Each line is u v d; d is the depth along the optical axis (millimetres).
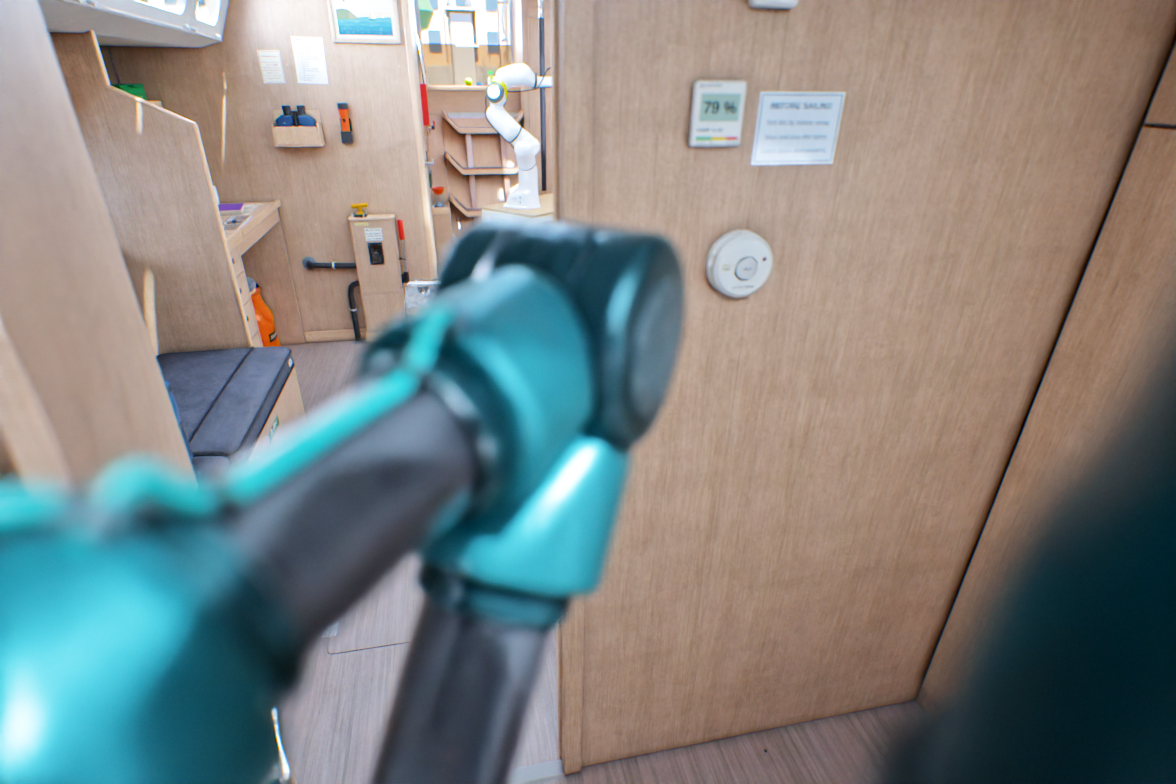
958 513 1322
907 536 1322
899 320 1062
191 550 131
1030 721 57
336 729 1536
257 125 3200
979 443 1239
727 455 1120
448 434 197
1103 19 895
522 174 3575
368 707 1591
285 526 149
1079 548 53
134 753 103
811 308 1015
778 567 1284
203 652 115
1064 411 1134
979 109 918
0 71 416
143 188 2234
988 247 1032
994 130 938
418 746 264
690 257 931
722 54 811
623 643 1292
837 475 1199
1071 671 52
